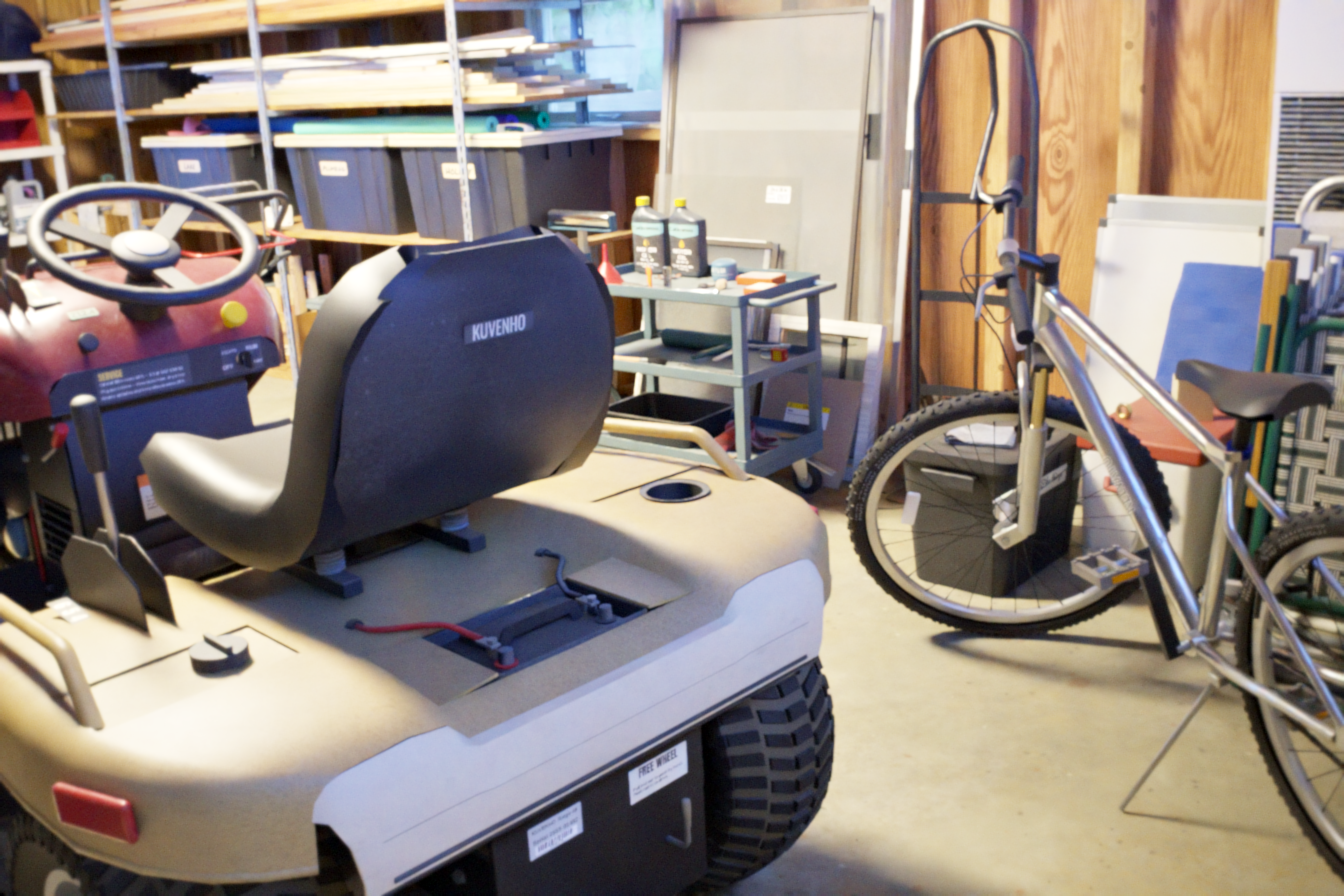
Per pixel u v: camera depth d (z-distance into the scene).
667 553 1.712
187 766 1.226
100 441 1.512
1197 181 3.624
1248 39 3.439
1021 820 2.235
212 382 2.253
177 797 1.211
